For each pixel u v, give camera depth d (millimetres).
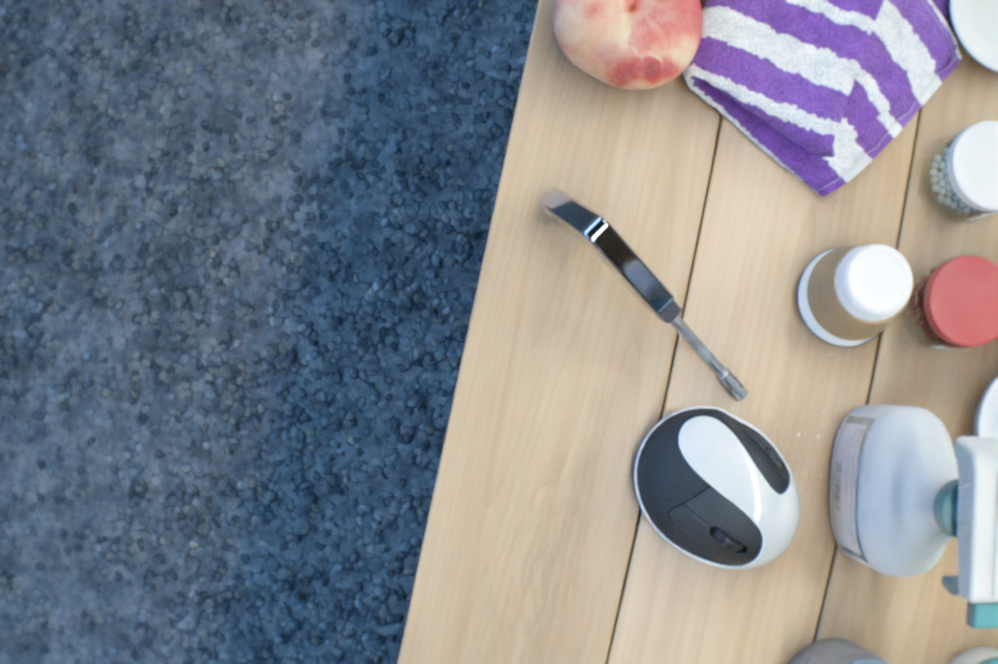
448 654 969
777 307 981
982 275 910
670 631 970
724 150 986
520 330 979
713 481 914
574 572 972
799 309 966
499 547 972
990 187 913
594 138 986
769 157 986
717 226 983
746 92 949
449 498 974
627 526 973
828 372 979
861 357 979
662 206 984
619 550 972
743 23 954
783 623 970
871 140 972
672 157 985
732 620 970
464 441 976
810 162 971
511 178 984
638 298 934
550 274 981
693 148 986
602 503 974
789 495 913
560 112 986
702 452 921
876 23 966
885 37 965
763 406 977
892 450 849
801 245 983
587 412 977
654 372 978
